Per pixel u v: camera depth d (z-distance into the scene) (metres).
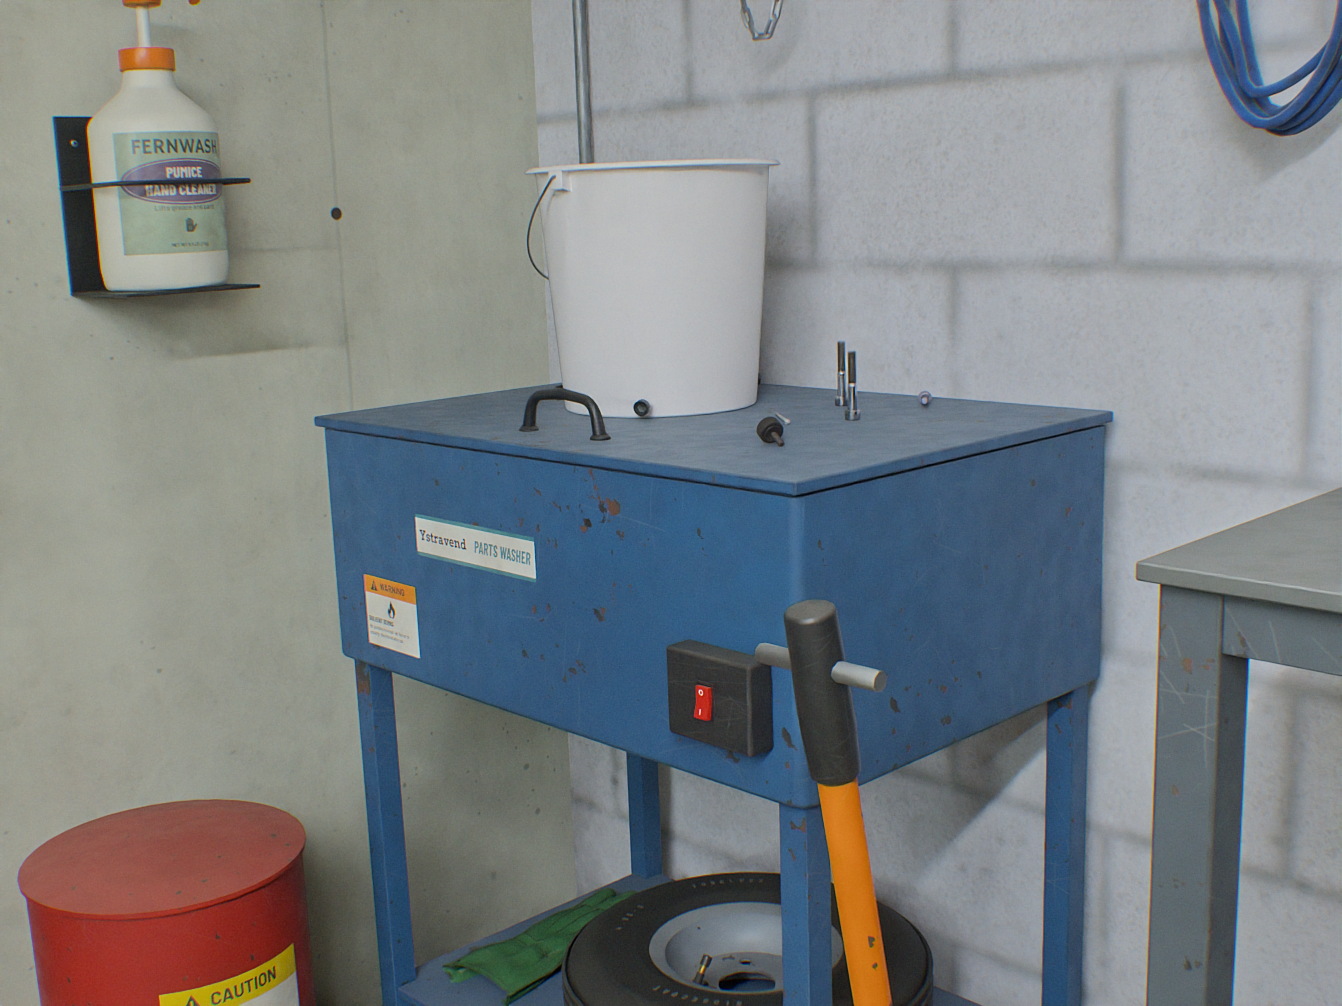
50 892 1.598
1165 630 0.895
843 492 1.266
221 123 1.835
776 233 1.875
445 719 2.175
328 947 2.080
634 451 1.399
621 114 2.038
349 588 1.750
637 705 1.411
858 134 1.760
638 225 1.561
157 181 1.623
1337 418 1.411
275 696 1.979
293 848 1.697
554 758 2.328
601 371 1.619
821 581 1.260
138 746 1.853
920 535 1.347
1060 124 1.570
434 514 1.601
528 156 2.162
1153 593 1.579
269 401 1.924
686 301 1.585
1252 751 1.526
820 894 1.322
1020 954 1.779
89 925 1.562
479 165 2.106
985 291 1.669
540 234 2.193
